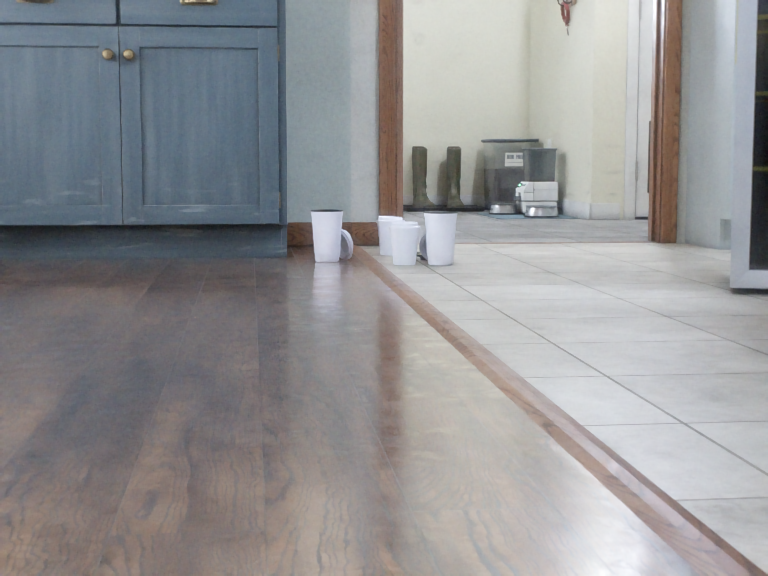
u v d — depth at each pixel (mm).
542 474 1167
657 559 920
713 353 1891
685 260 3613
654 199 4394
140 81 3538
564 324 2221
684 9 4282
